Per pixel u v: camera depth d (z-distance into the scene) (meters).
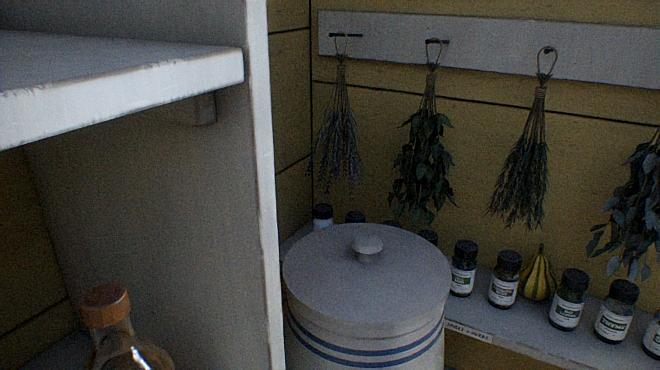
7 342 0.491
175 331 0.439
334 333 0.508
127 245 0.423
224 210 0.331
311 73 0.962
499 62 0.732
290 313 0.569
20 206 0.475
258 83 0.281
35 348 0.523
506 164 0.689
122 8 0.307
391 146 0.917
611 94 0.686
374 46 0.832
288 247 0.966
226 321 0.386
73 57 0.229
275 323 0.368
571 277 0.702
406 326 0.498
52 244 0.517
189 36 0.285
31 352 0.519
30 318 0.514
